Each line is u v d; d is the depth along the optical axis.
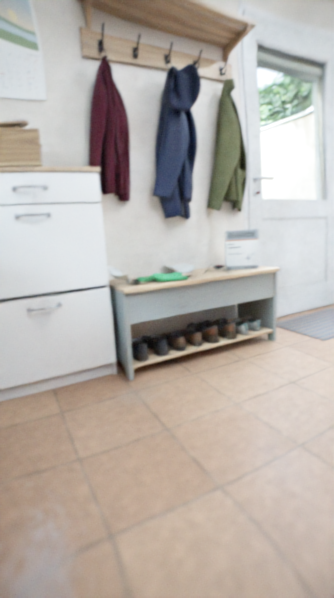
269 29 2.028
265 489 0.835
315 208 2.474
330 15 2.263
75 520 0.769
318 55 2.263
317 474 0.866
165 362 1.745
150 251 1.896
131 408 1.307
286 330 2.155
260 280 1.846
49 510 0.802
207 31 1.729
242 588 0.611
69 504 0.823
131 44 1.630
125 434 1.138
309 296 2.592
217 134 1.946
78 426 1.201
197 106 1.892
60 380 1.531
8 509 0.809
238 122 1.901
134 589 0.616
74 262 1.439
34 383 1.476
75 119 1.591
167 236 1.933
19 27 1.412
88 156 1.652
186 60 1.788
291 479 0.860
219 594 0.603
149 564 0.652
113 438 1.118
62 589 0.632
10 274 1.326
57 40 1.487
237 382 1.472
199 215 2.014
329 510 0.750
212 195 1.959
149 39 1.690
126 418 1.238
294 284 2.506
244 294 1.806
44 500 0.837
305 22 2.175
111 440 1.107
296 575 0.632
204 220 2.037
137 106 1.726
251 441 1.052
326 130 2.422
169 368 1.666
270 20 2.021
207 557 0.658
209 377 1.538
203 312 2.145
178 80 1.625
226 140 1.876
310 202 2.437
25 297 1.411
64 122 1.569
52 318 1.432
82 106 1.595
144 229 1.857
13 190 1.279
